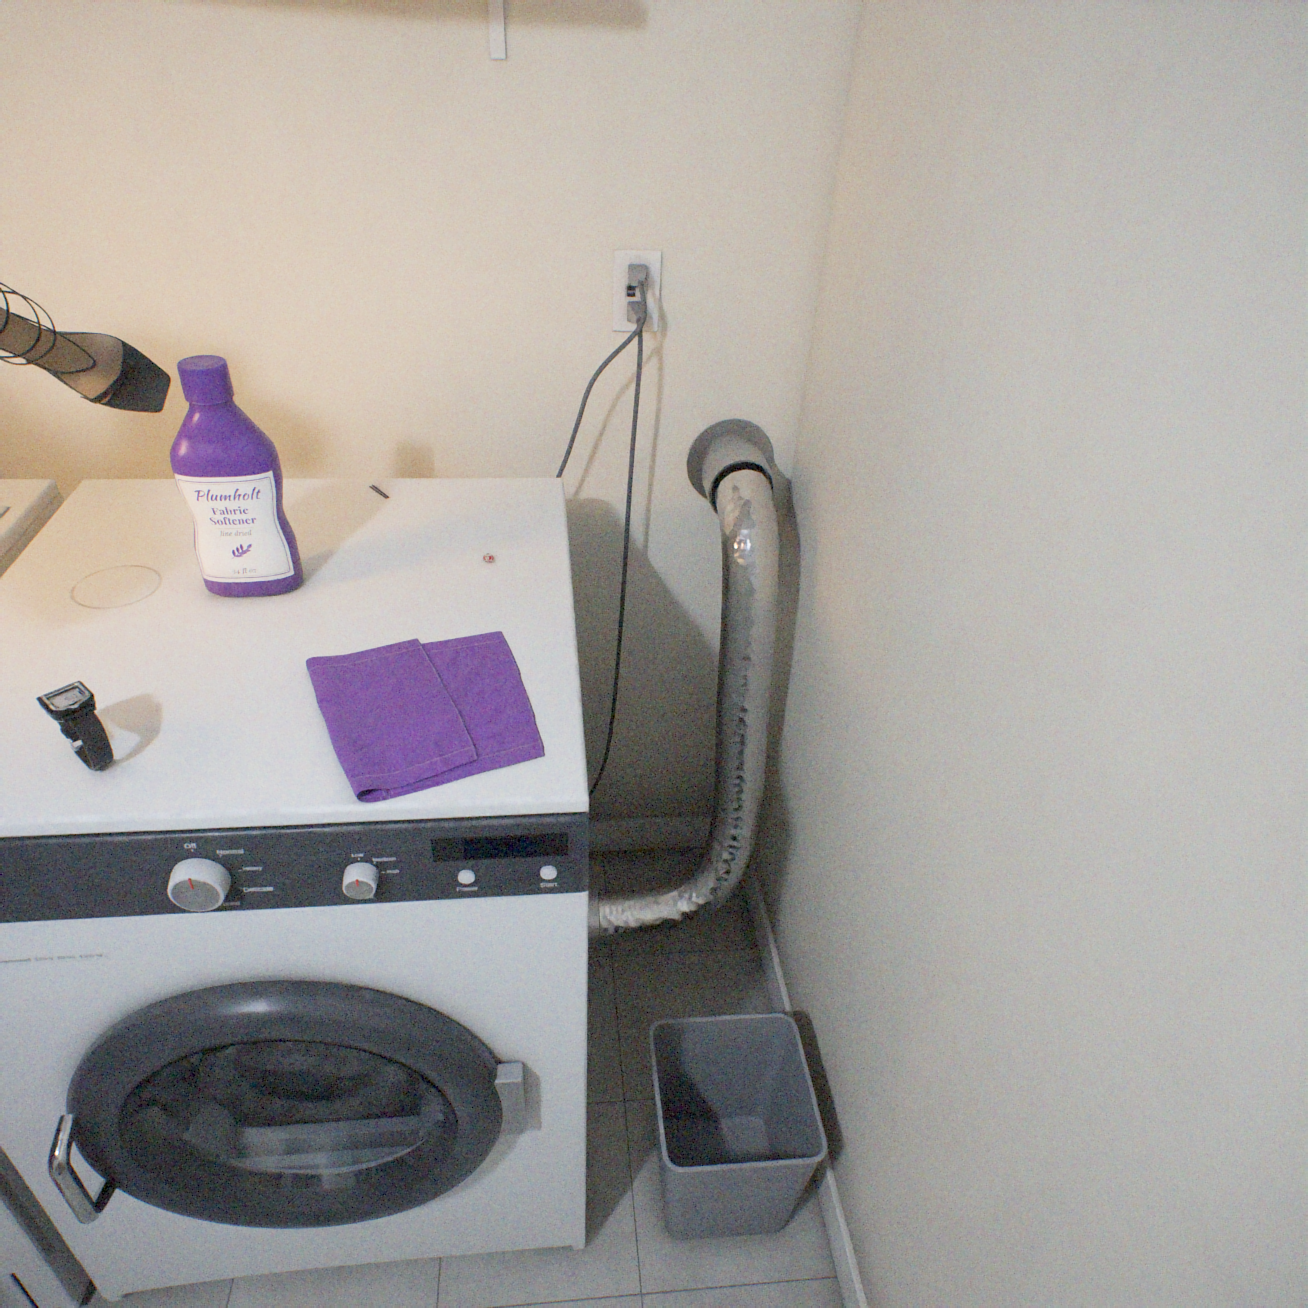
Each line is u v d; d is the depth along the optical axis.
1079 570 0.772
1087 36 0.755
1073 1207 0.812
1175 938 0.667
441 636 1.081
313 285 1.386
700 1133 1.637
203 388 0.986
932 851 1.081
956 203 0.978
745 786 1.653
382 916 0.956
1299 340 0.551
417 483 1.390
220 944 0.959
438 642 1.068
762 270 1.430
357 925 0.961
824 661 1.470
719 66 1.270
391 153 1.296
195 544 1.095
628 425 1.555
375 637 1.075
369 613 1.114
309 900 0.926
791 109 1.308
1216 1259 0.650
